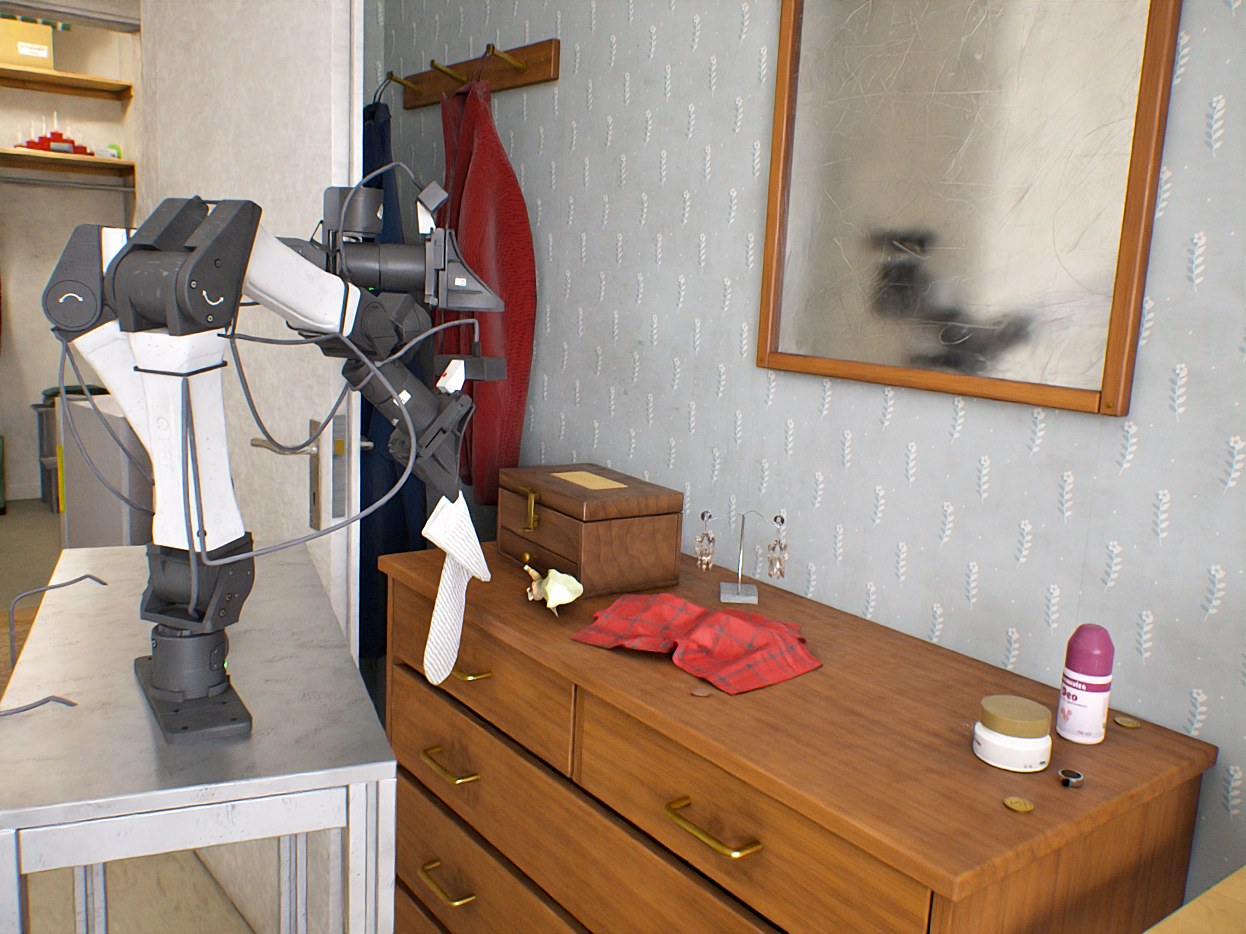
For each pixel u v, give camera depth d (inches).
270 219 68.17
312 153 62.55
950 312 49.98
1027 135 46.29
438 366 51.48
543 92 76.60
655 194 67.32
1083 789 37.13
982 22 47.68
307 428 65.90
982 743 38.85
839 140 54.63
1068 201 44.99
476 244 73.41
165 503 37.08
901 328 52.28
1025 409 47.70
